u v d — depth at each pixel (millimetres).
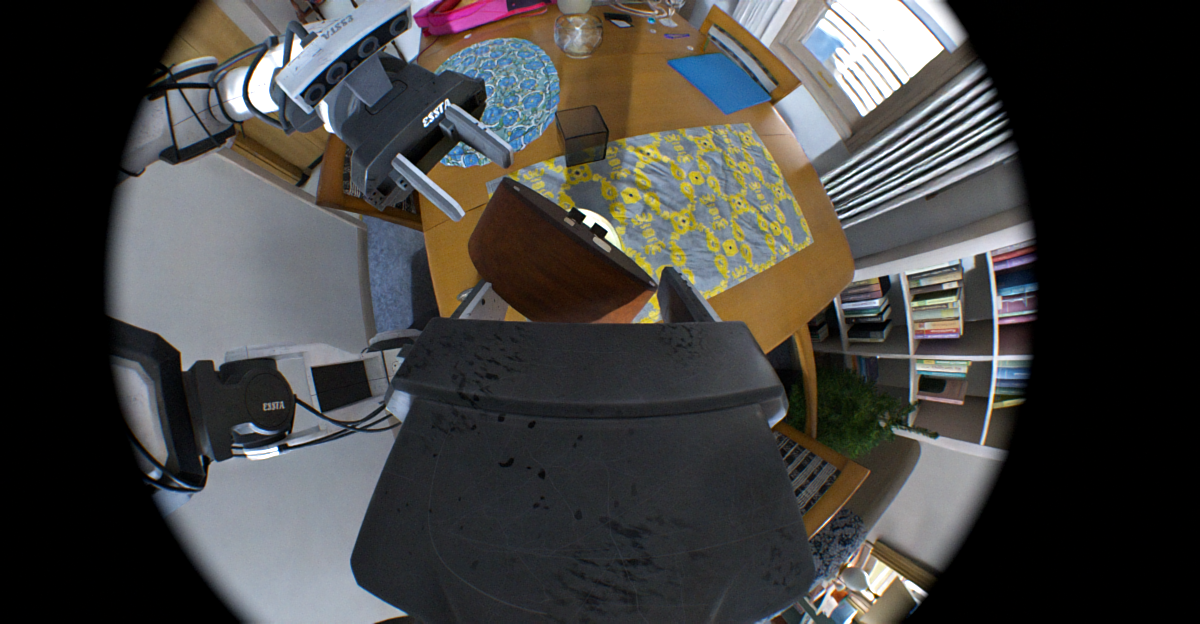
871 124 388
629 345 52
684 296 90
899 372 457
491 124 439
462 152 430
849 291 640
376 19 57
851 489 198
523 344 53
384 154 109
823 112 608
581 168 421
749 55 449
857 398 447
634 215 406
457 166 430
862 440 364
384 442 873
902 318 458
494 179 421
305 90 53
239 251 357
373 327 1107
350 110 106
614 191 413
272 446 132
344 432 249
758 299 382
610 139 432
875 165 413
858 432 378
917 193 263
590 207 409
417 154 142
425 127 124
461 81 117
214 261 245
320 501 381
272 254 523
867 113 401
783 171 424
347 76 74
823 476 279
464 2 457
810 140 765
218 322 245
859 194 541
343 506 460
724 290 384
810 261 391
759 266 390
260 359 164
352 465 621
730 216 405
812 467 321
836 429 496
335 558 270
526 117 439
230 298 307
